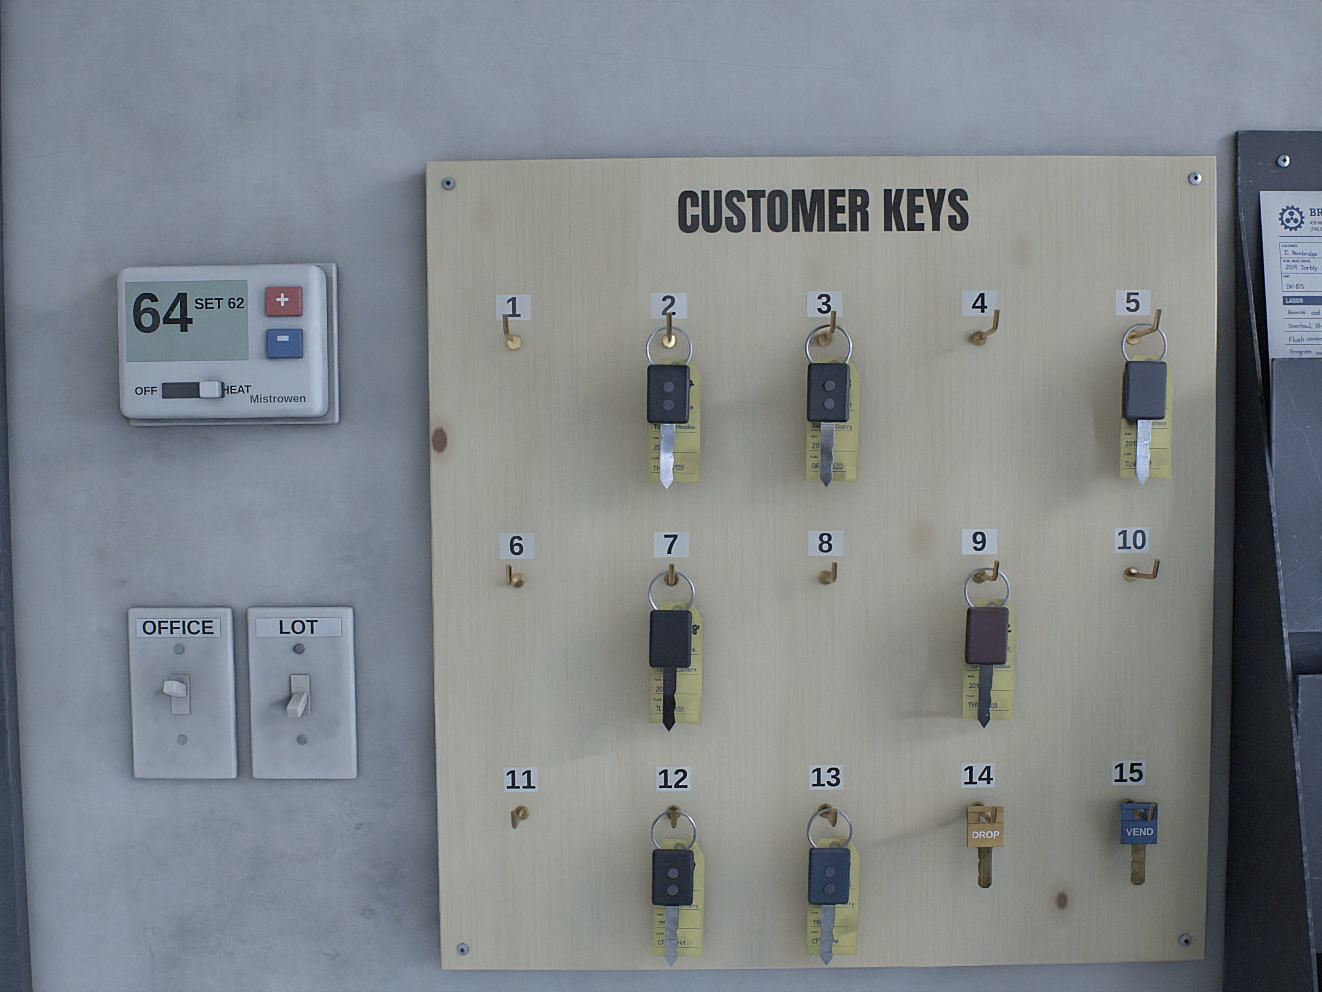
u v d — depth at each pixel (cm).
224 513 68.5
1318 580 64.2
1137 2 66.8
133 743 68.6
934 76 67.1
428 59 67.3
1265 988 63.9
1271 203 66.7
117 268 67.9
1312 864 61.6
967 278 65.8
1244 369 66.4
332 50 67.3
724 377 66.2
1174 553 66.4
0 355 67.6
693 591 64.9
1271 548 63.5
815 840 67.2
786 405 66.2
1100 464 66.2
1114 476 66.2
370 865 69.3
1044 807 67.1
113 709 69.1
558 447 66.4
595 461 66.4
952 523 66.4
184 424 67.6
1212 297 65.7
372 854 69.3
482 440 66.4
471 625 66.9
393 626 68.7
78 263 67.9
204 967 69.7
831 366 63.8
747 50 67.1
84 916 69.6
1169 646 66.6
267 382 65.2
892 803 67.1
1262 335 67.1
